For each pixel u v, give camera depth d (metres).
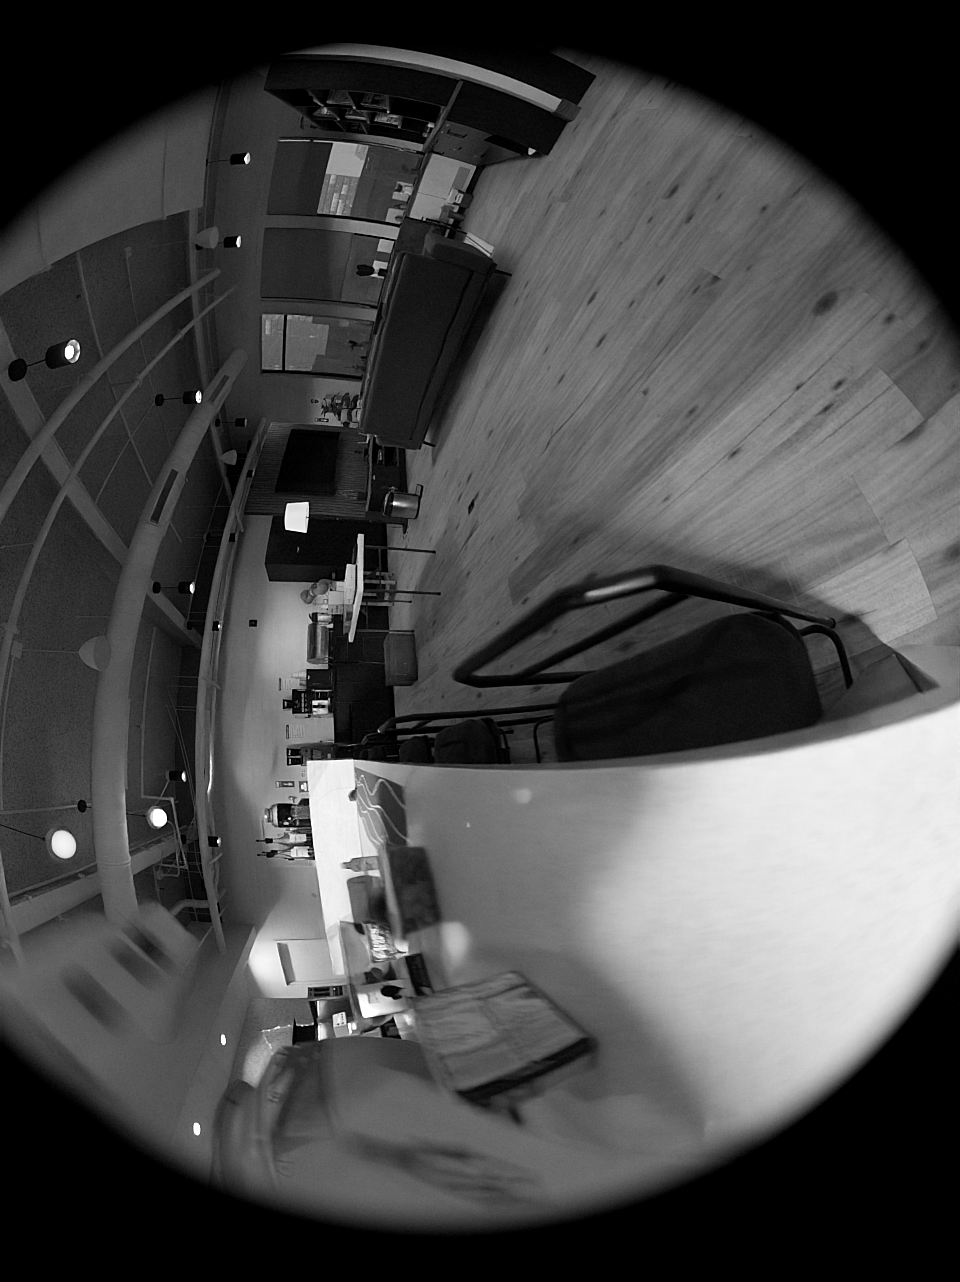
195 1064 0.785
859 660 0.371
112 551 2.192
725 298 0.476
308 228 2.355
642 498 0.981
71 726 1.857
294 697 4.505
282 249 2.593
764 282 0.336
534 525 1.623
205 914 3.318
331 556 5.445
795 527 0.509
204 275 2.163
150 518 2.408
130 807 2.618
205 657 3.883
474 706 2.288
